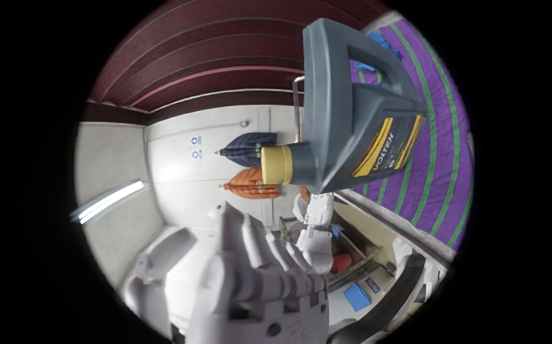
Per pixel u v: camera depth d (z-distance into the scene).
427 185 0.076
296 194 1.931
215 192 1.676
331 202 0.260
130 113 0.644
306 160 0.114
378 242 0.709
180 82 0.828
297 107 0.490
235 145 1.477
